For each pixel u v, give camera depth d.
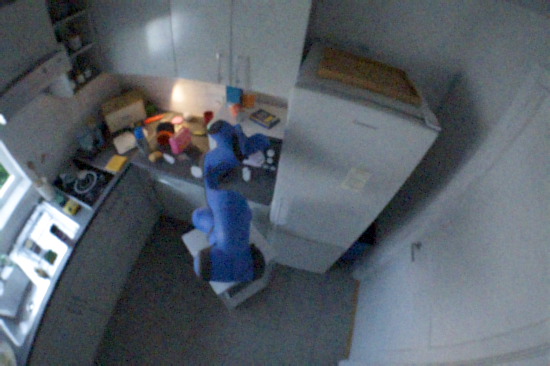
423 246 1.157
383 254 1.524
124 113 1.497
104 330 1.318
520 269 0.460
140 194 1.632
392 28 0.966
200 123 1.690
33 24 0.492
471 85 0.869
